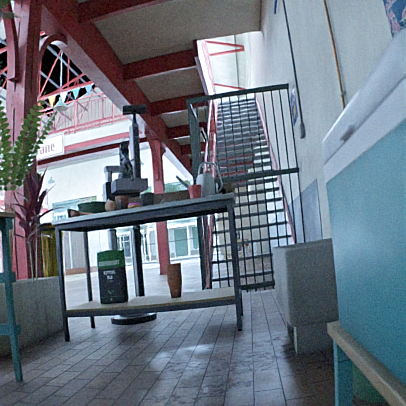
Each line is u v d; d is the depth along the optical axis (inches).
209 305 100.04
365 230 21.65
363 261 22.56
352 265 25.36
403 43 13.41
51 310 116.26
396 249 16.67
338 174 27.05
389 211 17.26
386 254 18.18
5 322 89.04
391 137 15.94
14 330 66.40
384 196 17.80
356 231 23.68
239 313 98.89
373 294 20.83
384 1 49.16
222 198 100.73
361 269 23.14
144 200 109.05
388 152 16.57
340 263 29.03
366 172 20.38
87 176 1012.38
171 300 105.67
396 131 15.24
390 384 16.61
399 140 15.03
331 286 61.73
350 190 24.23
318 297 61.89
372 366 19.79
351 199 24.20
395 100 14.78
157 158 425.48
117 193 139.66
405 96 13.69
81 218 105.35
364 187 21.06
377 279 19.93
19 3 150.44
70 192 1015.97
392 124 15.51
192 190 106.56
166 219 124.15
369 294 21.65
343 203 26.46
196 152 187.34
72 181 1017.42
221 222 958.44
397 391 15.56
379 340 19.92
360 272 23.42
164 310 101.42
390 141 16.13
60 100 438.40
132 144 144.75
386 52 15.19
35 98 155.82
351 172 23.52
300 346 69.19
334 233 30.35
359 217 22.71
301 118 141.83
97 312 103.74
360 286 23.61
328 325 32.30
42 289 112.13
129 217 104.39
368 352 22.37
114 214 104.14
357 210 23.02
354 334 25.76
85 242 127.16
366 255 21.82
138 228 143.99
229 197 100.52
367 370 20.26
